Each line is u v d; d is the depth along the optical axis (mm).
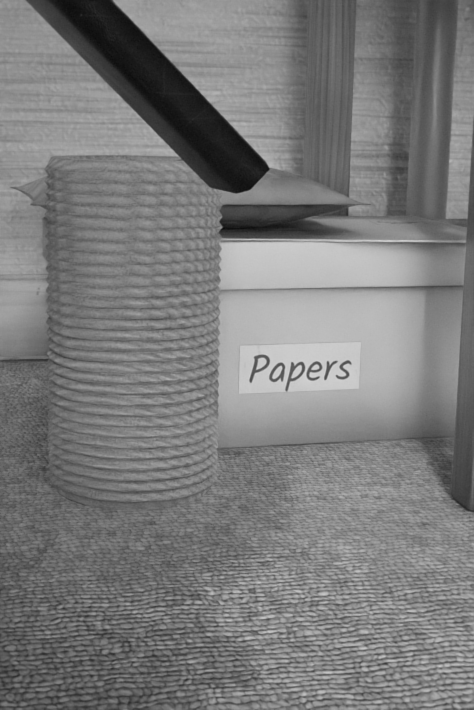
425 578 592
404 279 816
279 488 731
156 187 645
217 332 706
